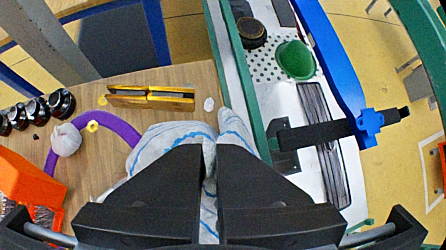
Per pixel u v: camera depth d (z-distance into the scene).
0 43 0.340
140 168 0.201
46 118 0.299
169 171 0.096
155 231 0.050
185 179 0.090
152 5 0.441
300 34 1.009
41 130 0.301
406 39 1.587
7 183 0.156
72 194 0.282
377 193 1.162
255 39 1.017
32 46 0.265
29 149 0.291
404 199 1.159
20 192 0.168
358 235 0.057
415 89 1.276
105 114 0.315
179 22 1.365
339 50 0.634
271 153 0.980
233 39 0.690
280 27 1.170
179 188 0.083
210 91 0.337
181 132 0.148
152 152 0.174
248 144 0.196
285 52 1.046
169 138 0.154
